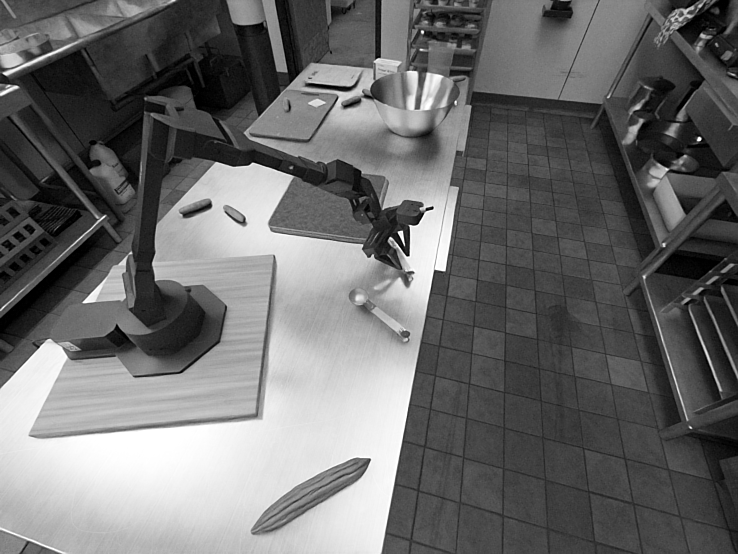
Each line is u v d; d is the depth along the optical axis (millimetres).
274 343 684
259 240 866
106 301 664
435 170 1052
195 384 614
